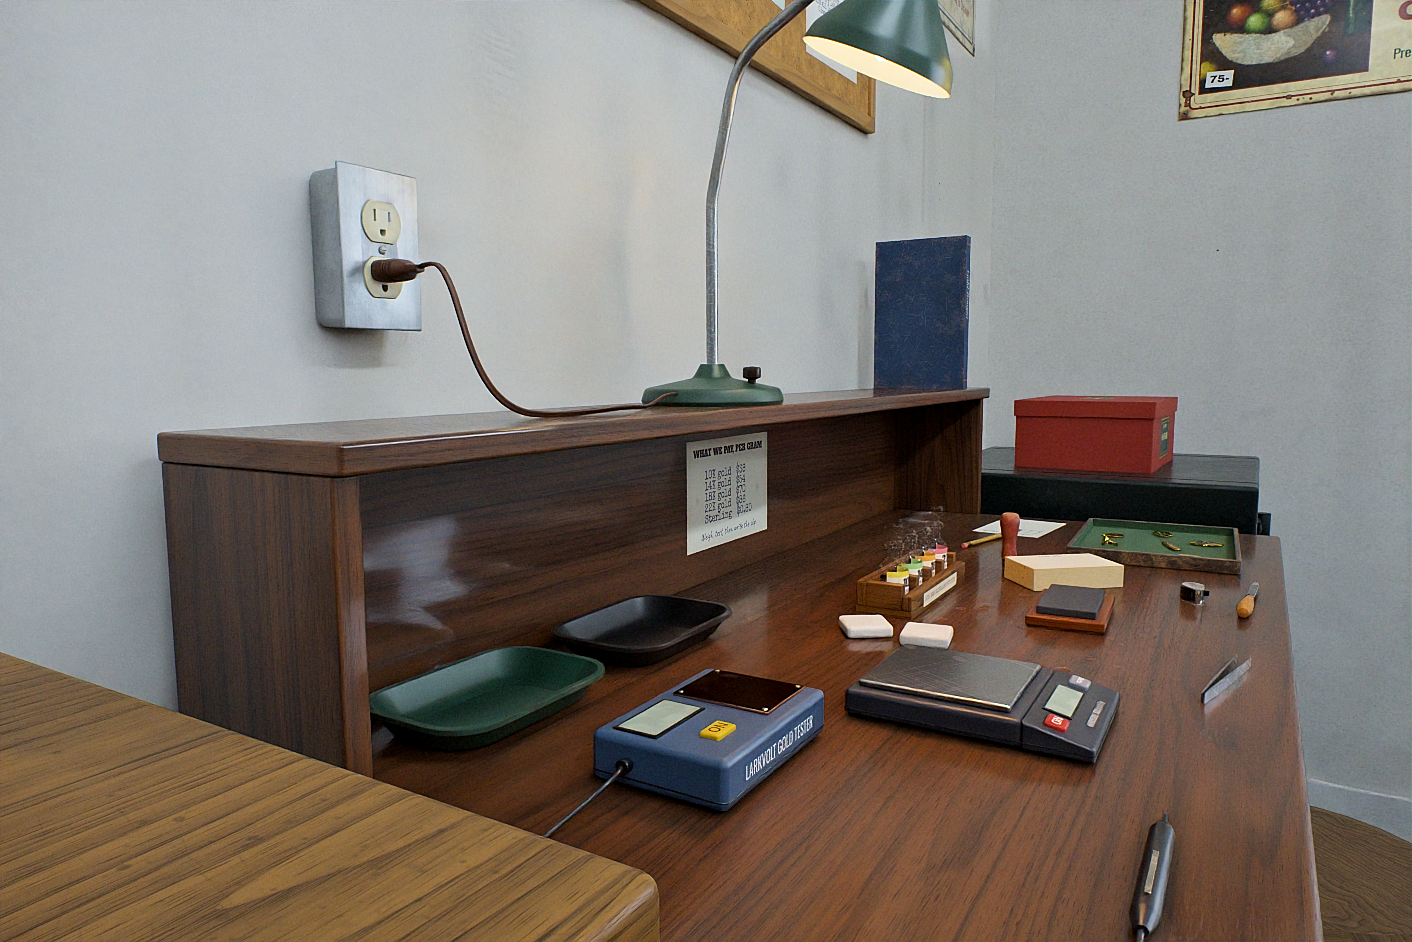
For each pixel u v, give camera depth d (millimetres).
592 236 924
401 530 697
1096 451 1687
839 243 1457
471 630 766
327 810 239
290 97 633
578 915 192
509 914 193
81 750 278
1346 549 1934
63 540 526
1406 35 1802
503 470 788
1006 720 607
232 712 535
